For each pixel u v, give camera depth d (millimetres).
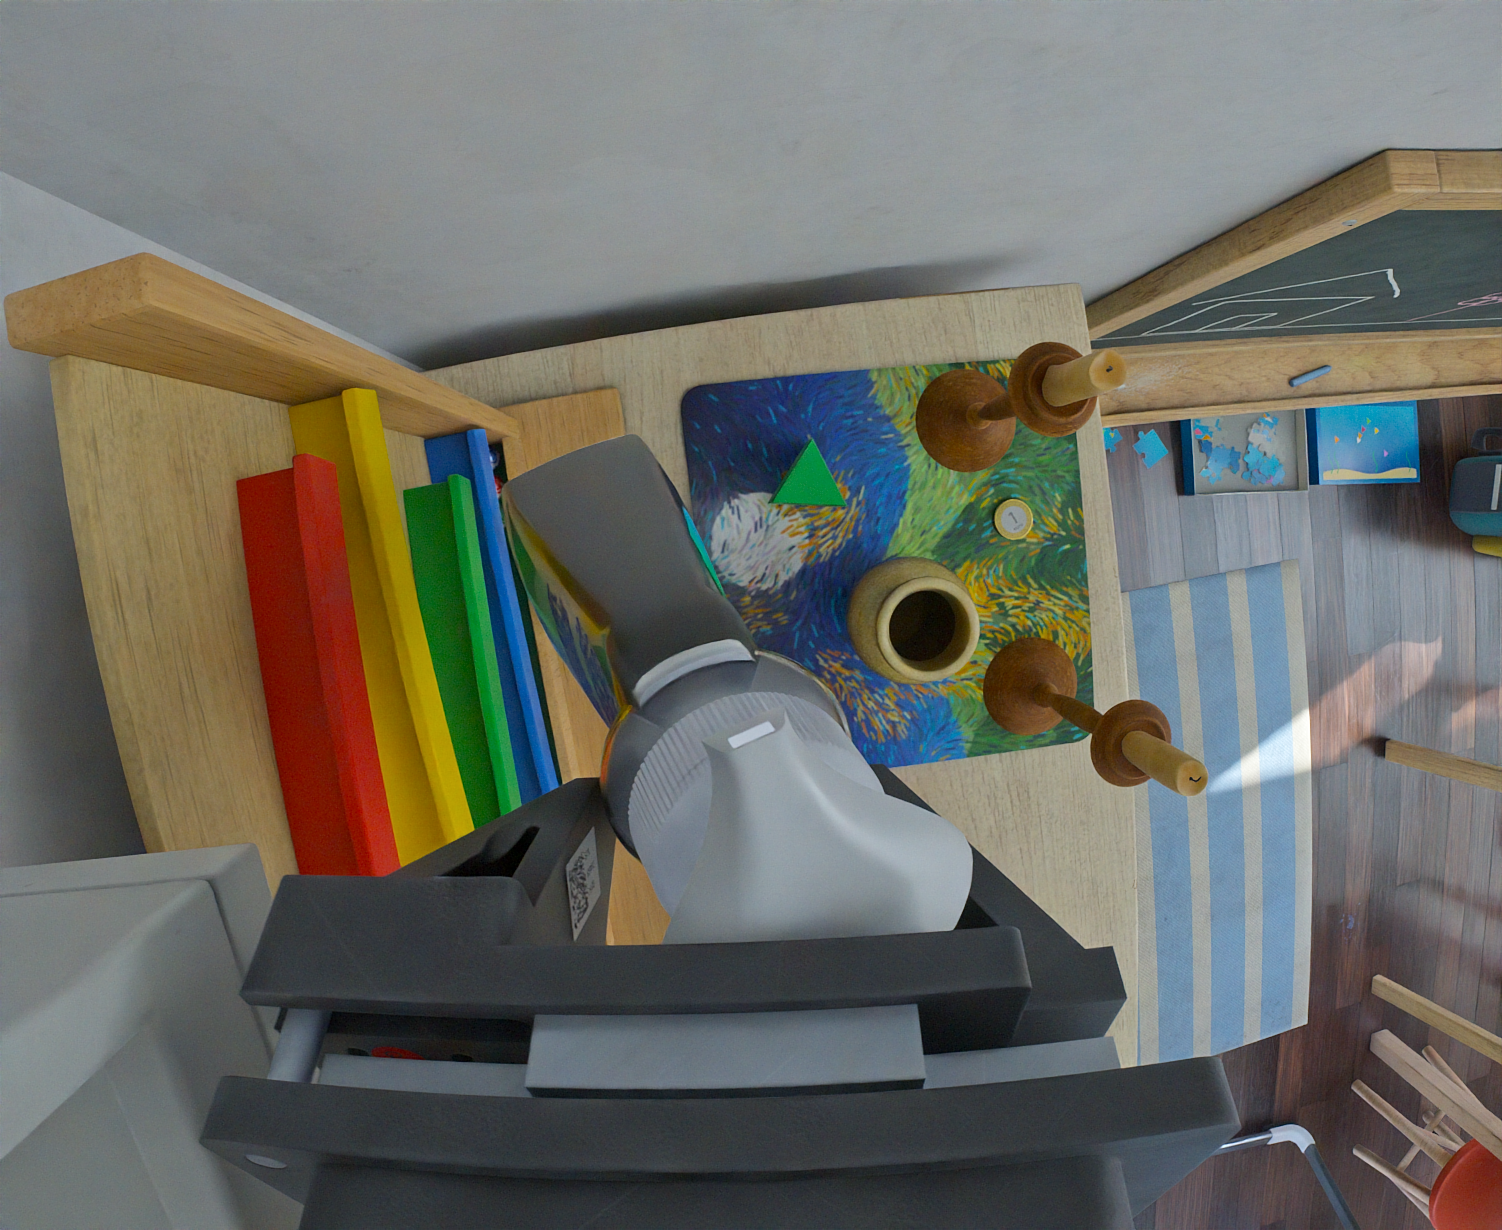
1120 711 370
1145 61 243
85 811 205
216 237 274
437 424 362
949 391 473
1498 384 906
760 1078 80
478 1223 72
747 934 92
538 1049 84
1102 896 532
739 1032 84
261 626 220
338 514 223
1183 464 1417
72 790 202
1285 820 1517
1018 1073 83
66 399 153
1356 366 908
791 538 490
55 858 190
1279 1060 1600
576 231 357
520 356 473
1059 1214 69
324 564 211
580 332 551
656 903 507
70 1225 121
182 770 179
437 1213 72
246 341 180
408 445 368
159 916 100
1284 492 1432
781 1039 83
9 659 185
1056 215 418
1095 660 510
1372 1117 1641
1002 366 481
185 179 225
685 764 113
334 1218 72
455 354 547
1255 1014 1575
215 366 193
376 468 254
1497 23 215
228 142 211
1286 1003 1576
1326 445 1391
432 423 356
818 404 480
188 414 198
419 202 291
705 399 478
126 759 164
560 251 380
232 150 217
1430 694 1501
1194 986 1557
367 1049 96
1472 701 1508
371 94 207
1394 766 1517
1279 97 270
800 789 90
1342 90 263
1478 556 1466
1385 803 1528
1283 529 1442
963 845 103
